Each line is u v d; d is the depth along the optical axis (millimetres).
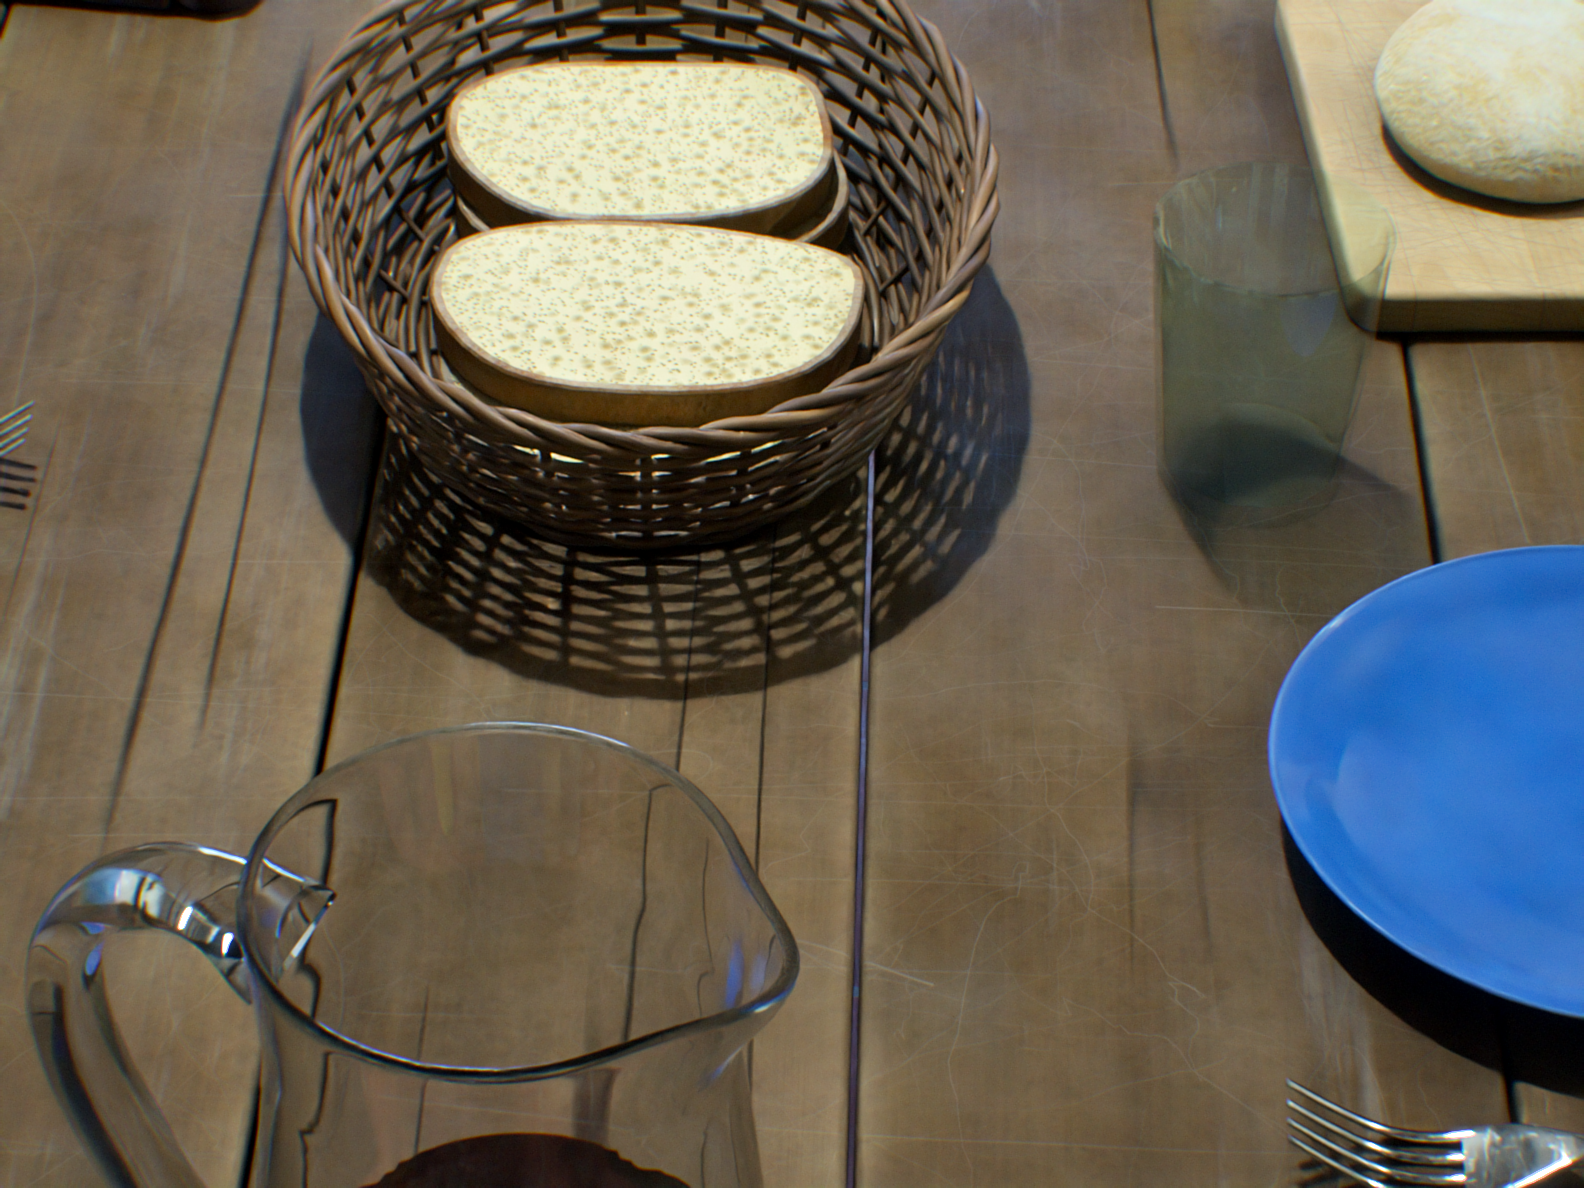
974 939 1068
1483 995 1054
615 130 1304
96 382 1254
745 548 1195
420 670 1149
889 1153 1008
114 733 1126
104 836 1093
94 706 1135
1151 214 1337
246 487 1214
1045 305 1295
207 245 1314
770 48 1348
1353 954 1066
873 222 1311
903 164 1303
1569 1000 1029
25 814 1099
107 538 1194
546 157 1292
